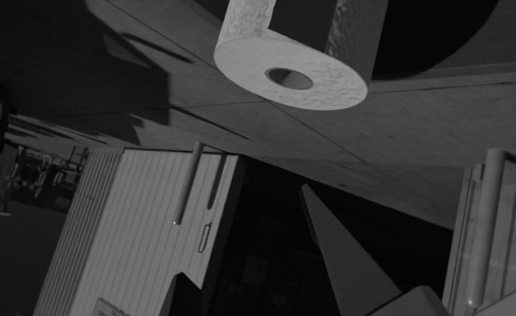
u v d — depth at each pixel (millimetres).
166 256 5616
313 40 257
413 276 13401
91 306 6481
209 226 5202
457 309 3190
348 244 112
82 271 7288
